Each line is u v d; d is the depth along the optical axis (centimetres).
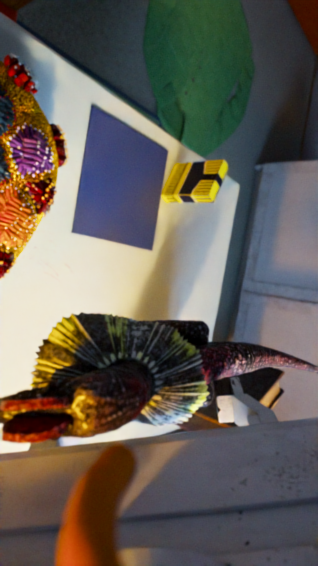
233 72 162.7
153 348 18.3
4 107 30.3
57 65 42.5
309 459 14.2
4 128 30.7
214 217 72.9
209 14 144.1
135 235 55.7
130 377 14.9
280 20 191.7
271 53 188.8
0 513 13.9
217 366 21.5
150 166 56.2
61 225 45.8
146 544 12.4
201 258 71.2
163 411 18.0
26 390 13.9
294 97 218.1
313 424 15.8
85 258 49.4
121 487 5.8
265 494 13.2
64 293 47.5
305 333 163.9
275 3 185.2
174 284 65.6
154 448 15.8
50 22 94.5
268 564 11.1
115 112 50.1
